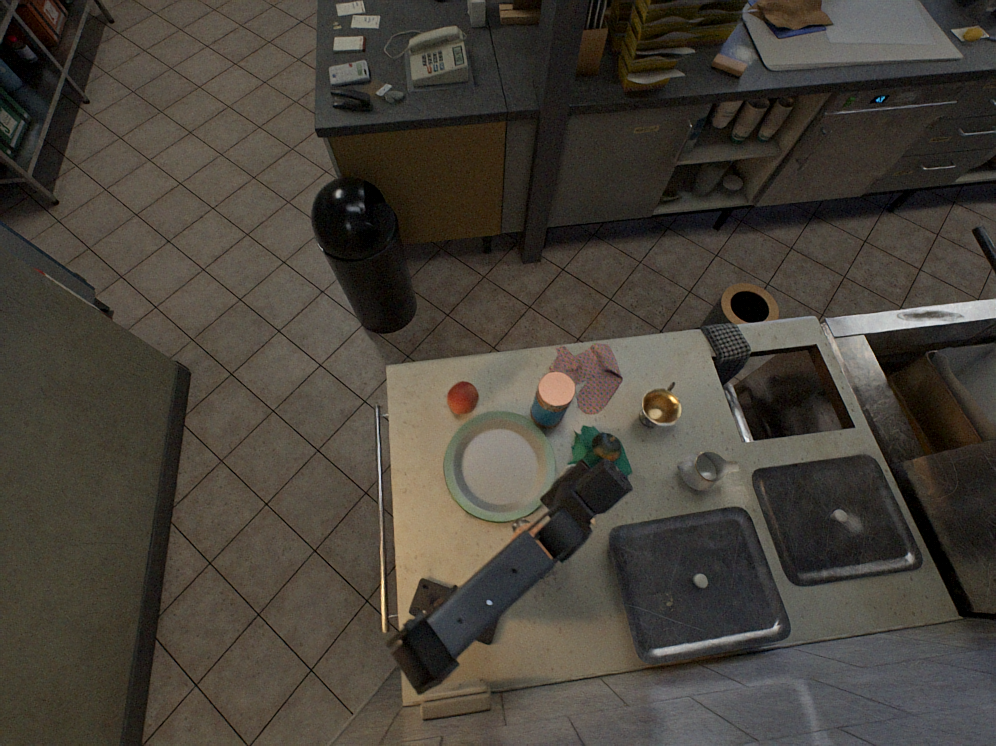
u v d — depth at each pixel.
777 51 1.757
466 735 0.703
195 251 2.462
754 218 2.564
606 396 1.161
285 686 1.687
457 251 2.467
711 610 0.918
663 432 1.128
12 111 2.458
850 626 0.963
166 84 2.988
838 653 0.853
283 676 1.700
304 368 2.193
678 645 0.894
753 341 1.228
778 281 2.398
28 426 1.351
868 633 0.953
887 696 0.628
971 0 1.870
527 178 1.946
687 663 0.931
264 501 1.950
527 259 2.404
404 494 1.067
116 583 1.604
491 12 1.860
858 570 1.002
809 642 0.946
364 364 2.202
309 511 1.933
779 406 1.472
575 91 1.674
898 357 1.381
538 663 0.935
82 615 1.455
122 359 1.760
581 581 0.995
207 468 2.003
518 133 1.735
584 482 0.667
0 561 1.228
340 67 1.697
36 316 1.419
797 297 2.359
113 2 3.338
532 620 0.965
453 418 1.140
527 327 2.285
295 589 1.815
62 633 1.380
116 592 1.600
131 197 2.609
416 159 1.771
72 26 2.904
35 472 1.356
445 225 2.131
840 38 1.789
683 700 0.723
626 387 1.175
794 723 0.584
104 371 1.664
